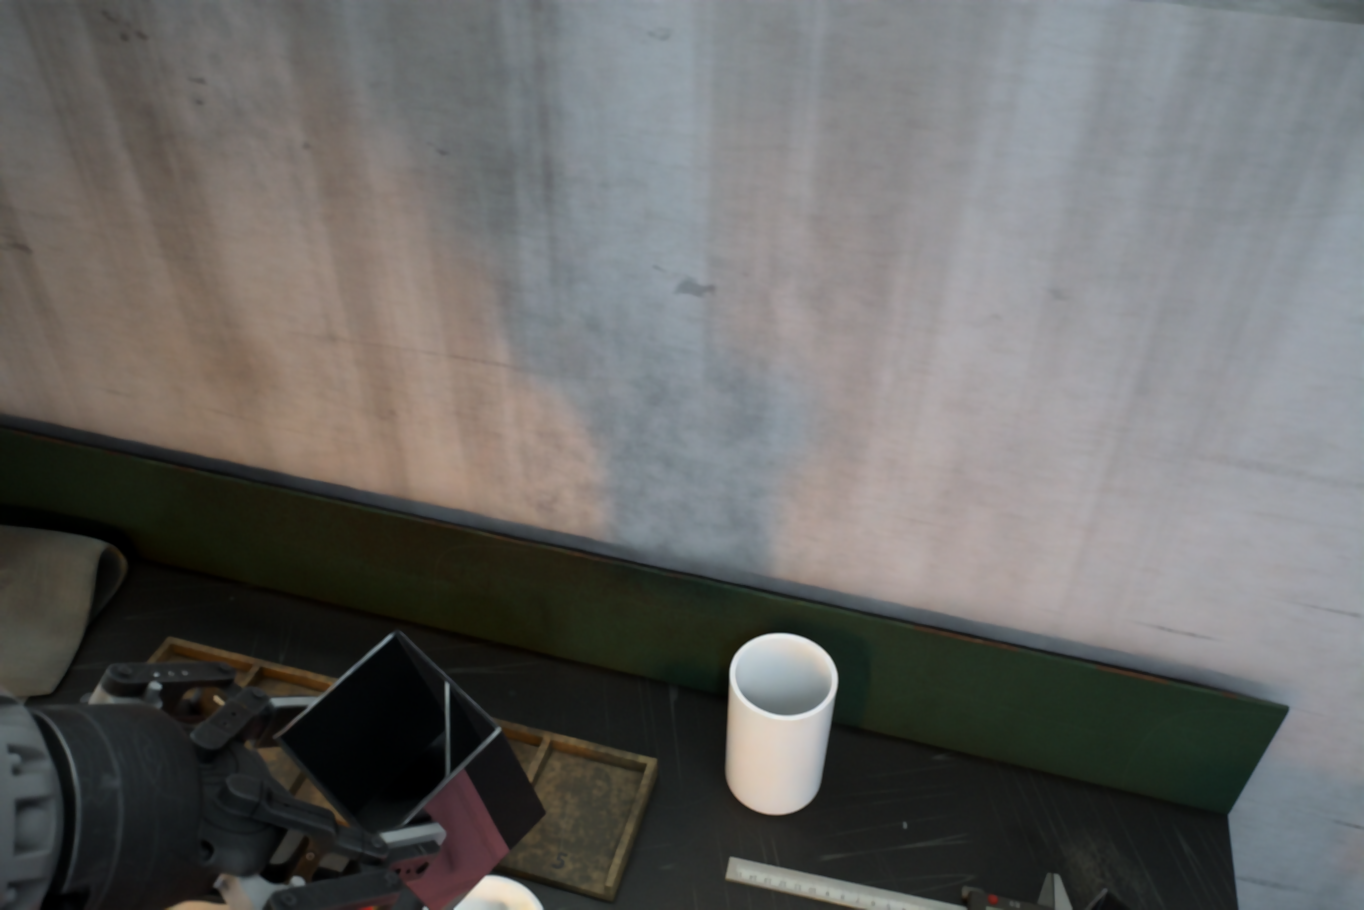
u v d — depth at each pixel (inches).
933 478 27.23
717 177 23.80
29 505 37.04
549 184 25.05
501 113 24.27
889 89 21.63
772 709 31.38
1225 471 24.86
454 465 31.61
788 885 28.42
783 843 29.49
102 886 13.35
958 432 26.18
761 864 28.86
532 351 28.21
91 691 32.87
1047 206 22.21
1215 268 22.06
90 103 27.17
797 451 27.87
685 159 23.75
